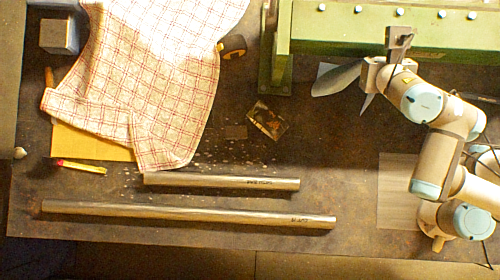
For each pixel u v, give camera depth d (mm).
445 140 791
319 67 1286
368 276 2141
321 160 1272
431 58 1165
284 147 1274
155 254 2146
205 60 1248
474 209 1057
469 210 1057
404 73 821
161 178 1230
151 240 1258
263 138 1275
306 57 1289
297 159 1272
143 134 1245
